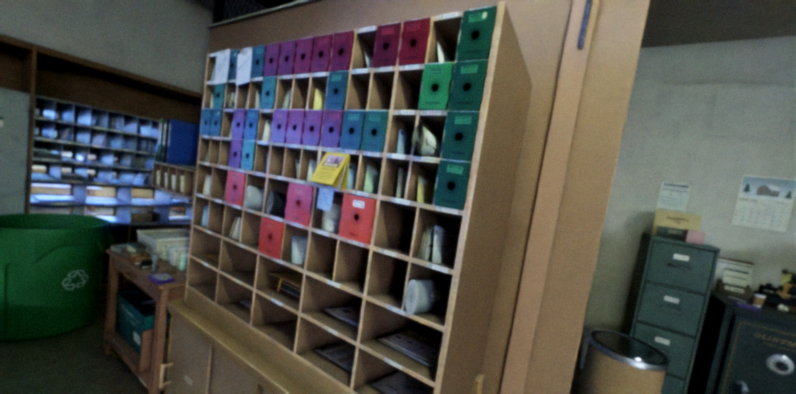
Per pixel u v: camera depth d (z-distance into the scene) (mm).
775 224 2448
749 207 2524
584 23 1003
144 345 1792
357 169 1116
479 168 809
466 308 913
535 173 1106
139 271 1749
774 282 2451
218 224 1547
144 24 3006
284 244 1210
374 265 995
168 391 1638
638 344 1977
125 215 3013
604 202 996
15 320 2049
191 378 1509
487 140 822
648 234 2614
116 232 3120
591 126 1016
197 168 1559
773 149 2459
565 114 1044
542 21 1097
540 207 1083
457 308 851
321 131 1096
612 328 3008
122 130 2802
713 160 2641
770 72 2471
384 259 1035
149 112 3234
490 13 777
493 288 1125
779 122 2443
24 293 2046
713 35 2554
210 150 1503
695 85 2705
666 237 2547
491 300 1130
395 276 1111
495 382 1174
